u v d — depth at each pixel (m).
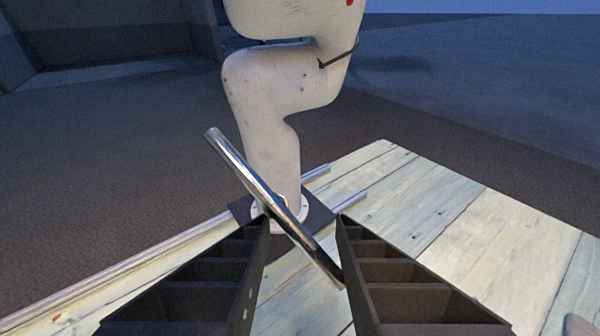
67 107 3.569
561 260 0.389
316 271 0.383
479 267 0.382
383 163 0.637
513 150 2.233
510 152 2.205
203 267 0.089
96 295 0.360
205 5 5.355
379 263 0.087
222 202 1.737
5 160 2.316
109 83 4.699
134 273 0.389
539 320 0.317
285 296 0.352
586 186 1.782
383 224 0.461
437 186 0.552
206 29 5.982
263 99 0.263
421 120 2.852
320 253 0.105
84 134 2.764
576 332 0.296
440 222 0.462
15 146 2.557
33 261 1.363
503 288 0.353
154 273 0.388
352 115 3.034
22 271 1.312
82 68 6.022
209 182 1.941
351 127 2.739
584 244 0.413
